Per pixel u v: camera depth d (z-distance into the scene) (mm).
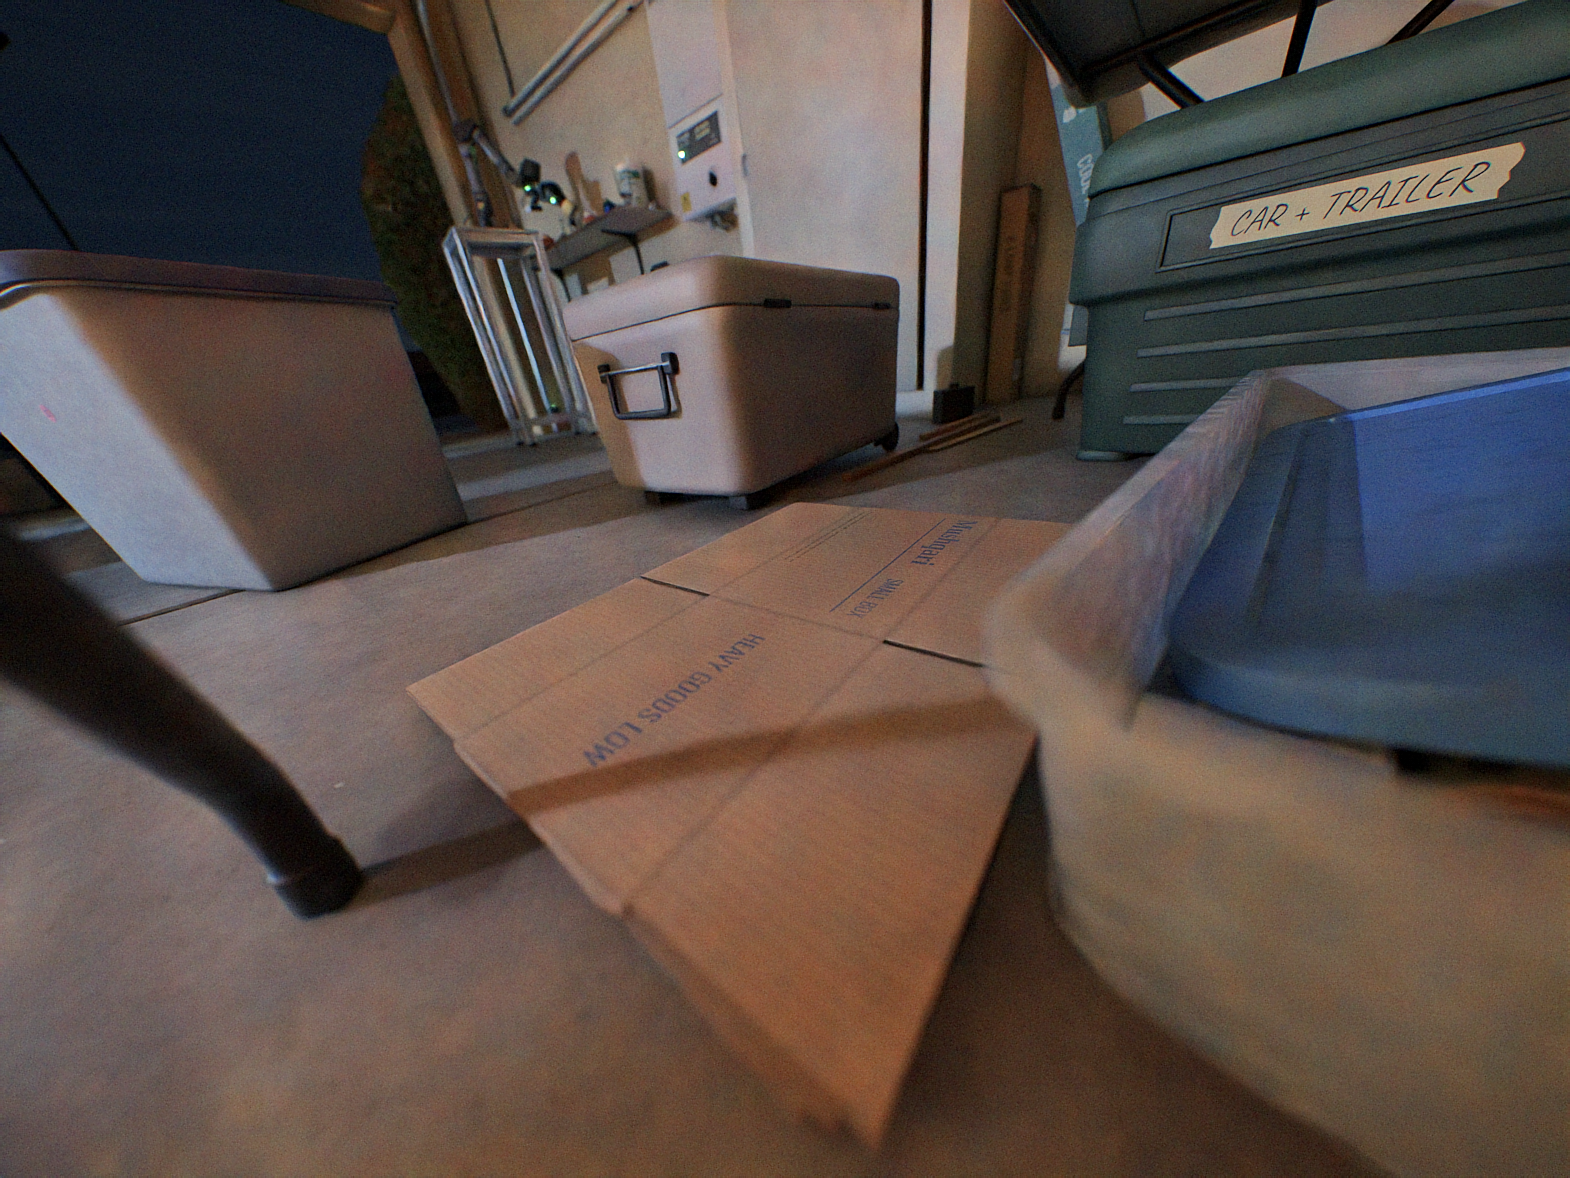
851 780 252
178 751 158
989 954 196
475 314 2502
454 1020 199
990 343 1739
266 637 605
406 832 292
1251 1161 141
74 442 715
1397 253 554
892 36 1291
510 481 1559
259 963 231
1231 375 698
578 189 2544
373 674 481
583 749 301
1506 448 342
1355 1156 139
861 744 274
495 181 2885
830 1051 154
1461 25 475
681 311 679
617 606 493
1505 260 515
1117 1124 150
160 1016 214
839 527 632
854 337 940
